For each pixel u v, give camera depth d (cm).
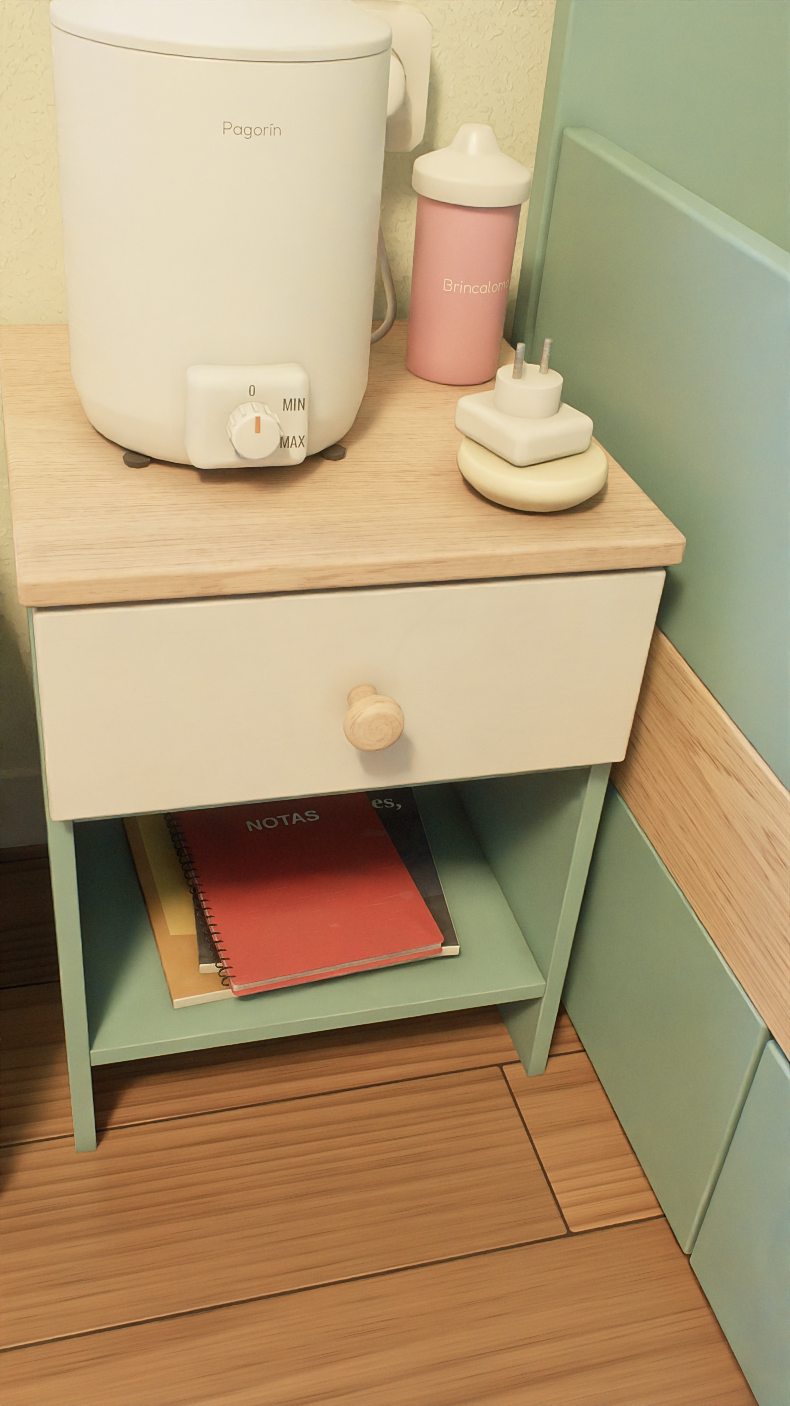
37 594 63.4
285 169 64.1
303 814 101.7
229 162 63.2
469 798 106.8
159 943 92.4
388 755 75.4
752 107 91.0
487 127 80.2
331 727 73.2
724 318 70.6
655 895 84.7
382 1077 98.2
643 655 76.2
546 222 91.8
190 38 60.3
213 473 73.5
